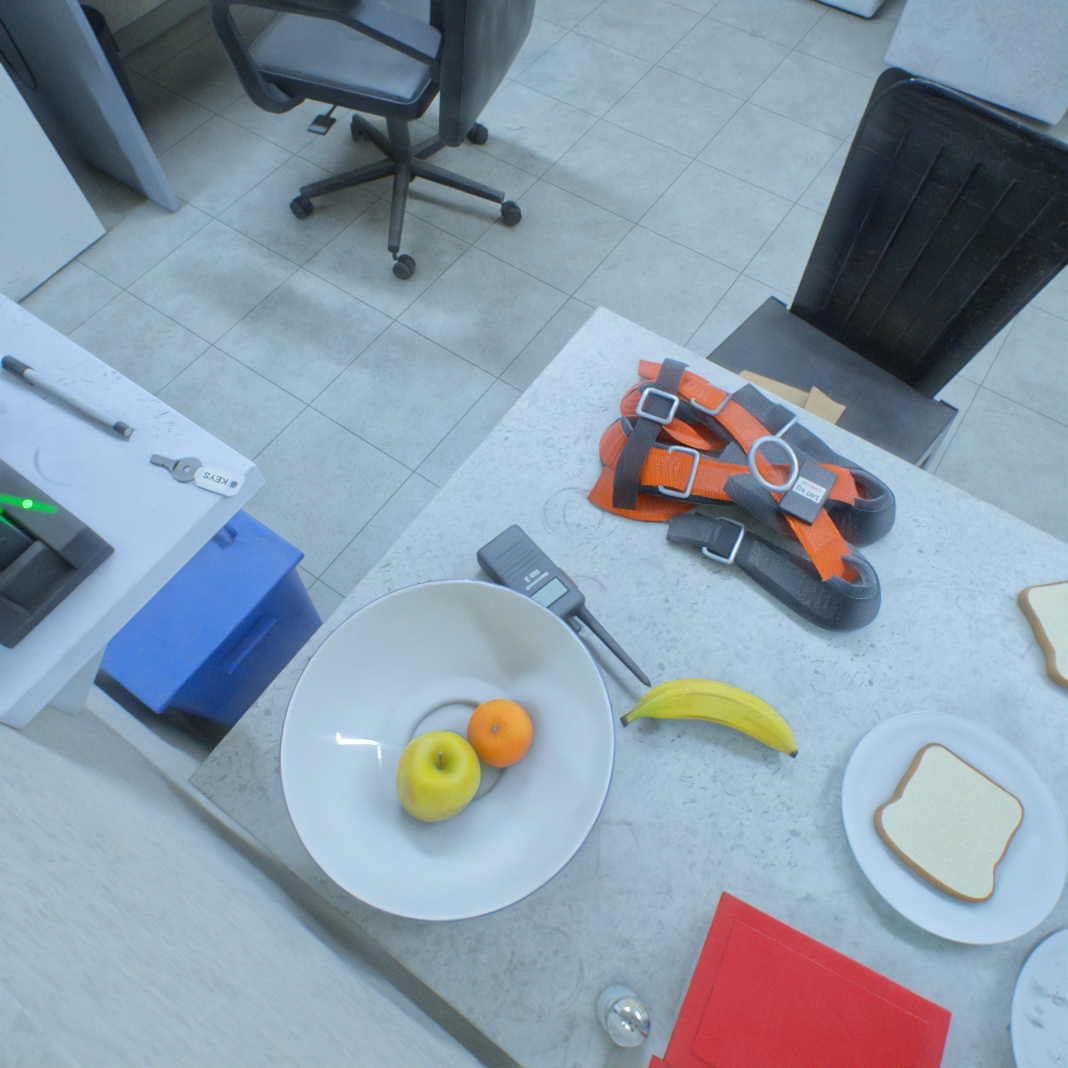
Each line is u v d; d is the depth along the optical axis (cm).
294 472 174.2
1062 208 102.0
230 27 151.2
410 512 169.3
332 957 60.3
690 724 74.4
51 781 49.6
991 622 79.1
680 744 73.6
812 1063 56.2
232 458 62.7
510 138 227.3
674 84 238.9
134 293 199.4
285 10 142.7
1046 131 228.0
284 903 65.6
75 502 60.8
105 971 31.0
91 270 203.2
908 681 76.3
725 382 93.5
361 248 206.6
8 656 55.0
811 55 245.5
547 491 86.5
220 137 227.9
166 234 209.3
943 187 110.2
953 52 223.8
